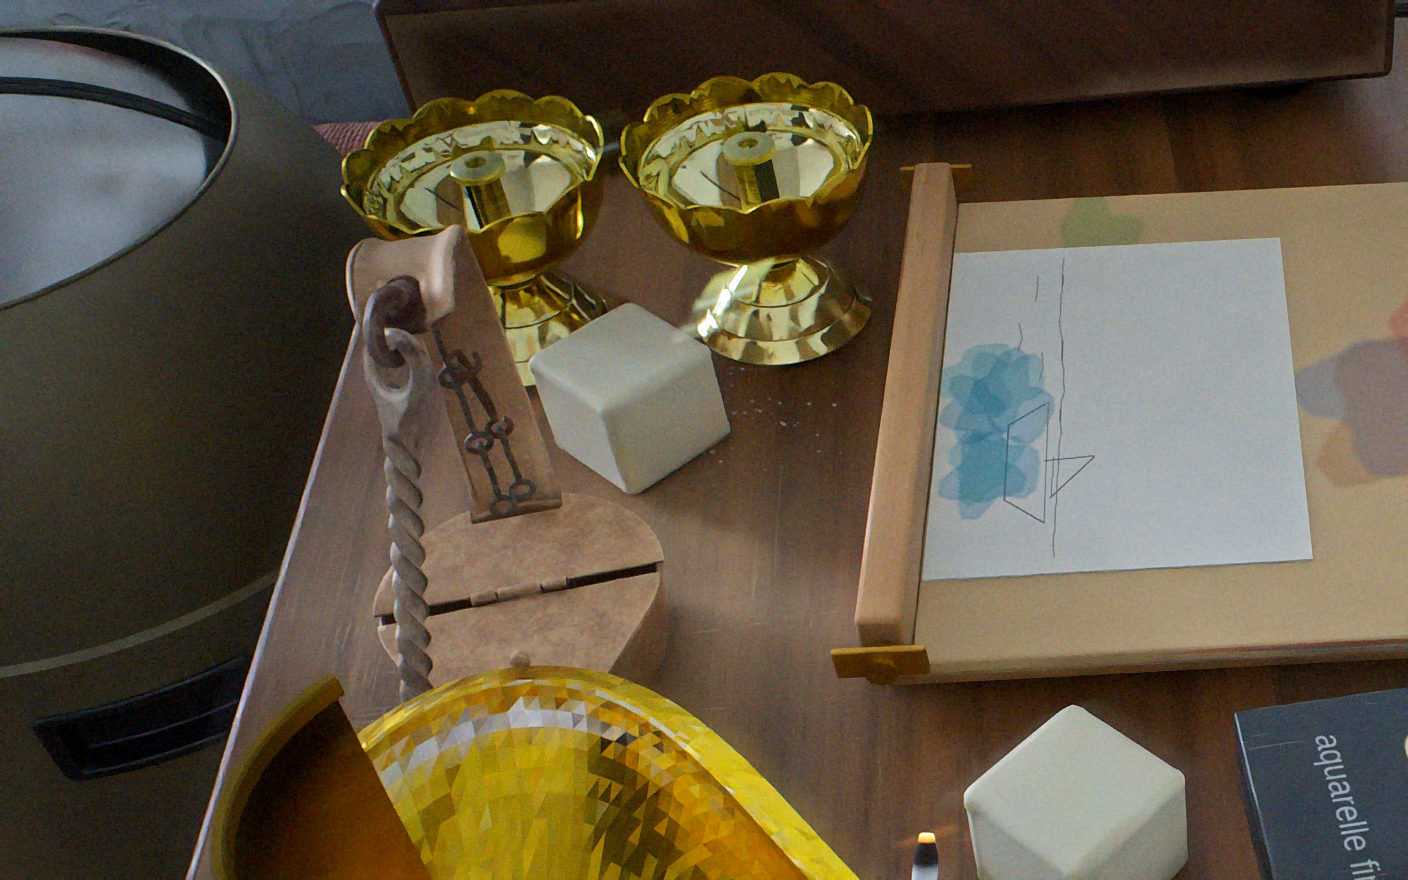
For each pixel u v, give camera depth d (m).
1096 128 0.711
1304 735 0.477
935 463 0.551
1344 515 0.533
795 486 0.574
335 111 1.283
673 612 0.537
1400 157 0.698
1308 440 0.556
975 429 0.561
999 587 0.516
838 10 0.648
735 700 0.515
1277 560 0.520
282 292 0.857
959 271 0.614
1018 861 0.447
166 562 0.839
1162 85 0.687
